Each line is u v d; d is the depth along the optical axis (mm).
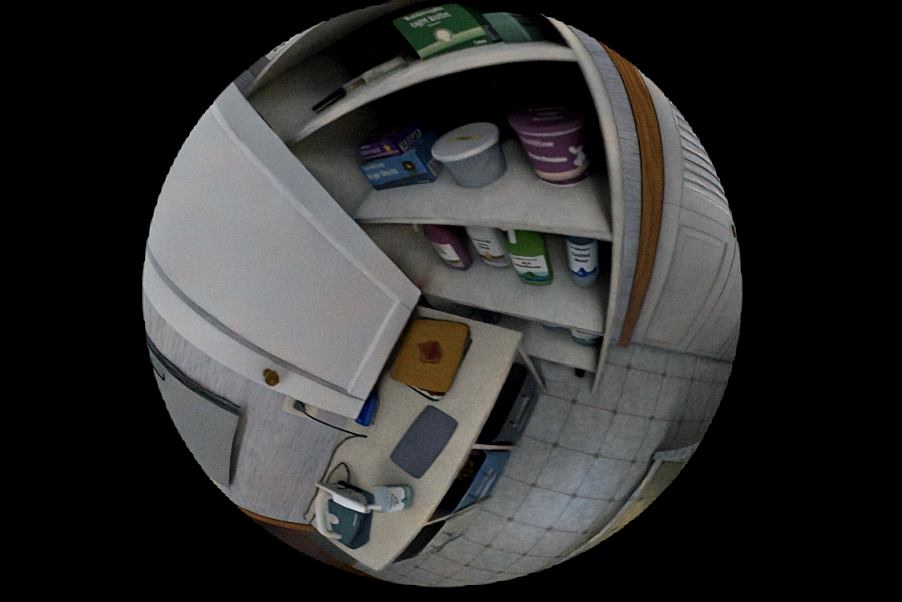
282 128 424
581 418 1095
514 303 723
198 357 389
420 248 854
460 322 763
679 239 527
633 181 471
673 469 581
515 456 1135
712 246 426
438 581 674
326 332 544
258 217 382
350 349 601
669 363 978
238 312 380
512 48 160
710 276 507
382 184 620
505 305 732
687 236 490
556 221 369
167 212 206
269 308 432
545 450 1088
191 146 197
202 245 300
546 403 1219
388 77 301
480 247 757
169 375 273
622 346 1164
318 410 688
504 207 428
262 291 416
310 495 647
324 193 471
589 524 698
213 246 320
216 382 430
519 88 413
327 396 552
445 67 209
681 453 409
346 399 597
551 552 655
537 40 180
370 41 375
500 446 867
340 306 563
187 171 220
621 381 1087
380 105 590
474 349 722
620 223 291
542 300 691
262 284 414
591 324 598
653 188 436
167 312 238
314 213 464
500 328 721
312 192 450
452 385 693
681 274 613
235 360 371
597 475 882
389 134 496
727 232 319
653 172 401
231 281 361
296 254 461
